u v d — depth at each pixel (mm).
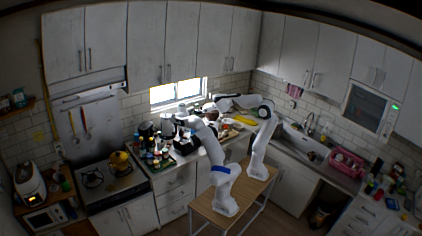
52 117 1337
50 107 1296
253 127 2422
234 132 2284
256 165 1881
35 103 1177
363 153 1882
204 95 2483
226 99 1786
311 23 1703
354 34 1406
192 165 1898
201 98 2470
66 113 1426
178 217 2201
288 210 2246
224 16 1746
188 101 2365
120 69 1366
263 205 2282
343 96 1685
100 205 1341
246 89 2943
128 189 1516
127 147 1901
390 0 363
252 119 2593
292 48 1964
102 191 1416
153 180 1611
